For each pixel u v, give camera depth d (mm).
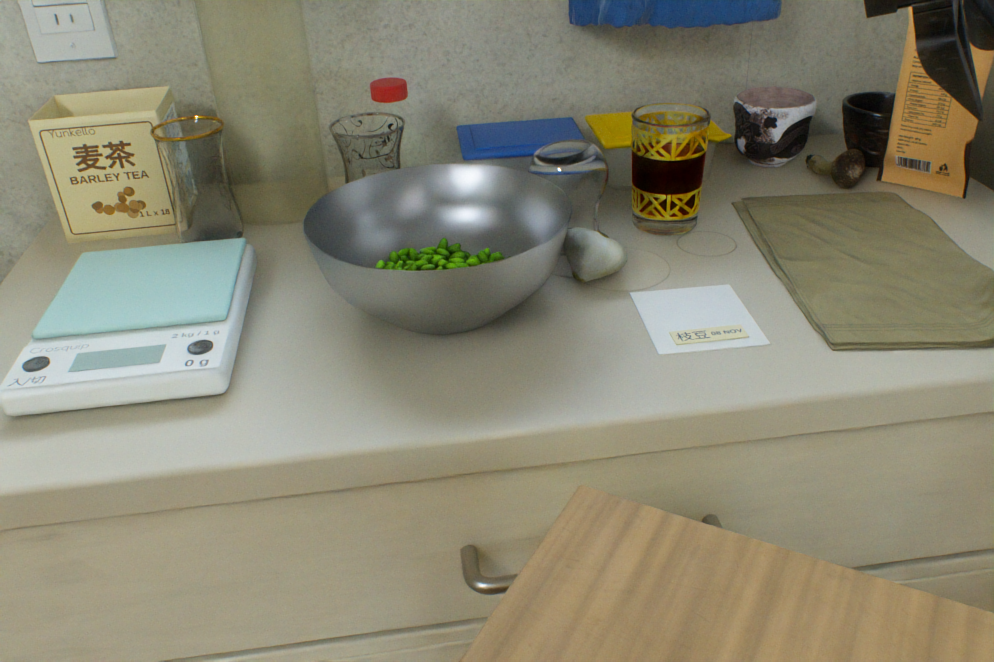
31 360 553
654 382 549
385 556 560
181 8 790
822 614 387
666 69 879
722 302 629
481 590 537
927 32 466
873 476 583
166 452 508
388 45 831
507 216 679
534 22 838
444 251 671
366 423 524
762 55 885
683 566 414
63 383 533
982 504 611
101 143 726
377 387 556
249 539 538
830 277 648
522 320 621
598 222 759
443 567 572
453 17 826
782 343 582
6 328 640
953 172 759
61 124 713
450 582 580
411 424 521
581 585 407
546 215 648
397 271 530
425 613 592
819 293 628
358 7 810
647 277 669
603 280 667
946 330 579
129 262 660
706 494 571
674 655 371
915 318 594
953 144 745
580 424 516
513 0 825
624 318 618
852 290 630
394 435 513
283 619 576
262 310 648
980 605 664
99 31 784
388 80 783
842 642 374
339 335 613
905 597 393
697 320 609
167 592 551
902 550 625
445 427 518
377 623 590
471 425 518
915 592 395
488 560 574
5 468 501
